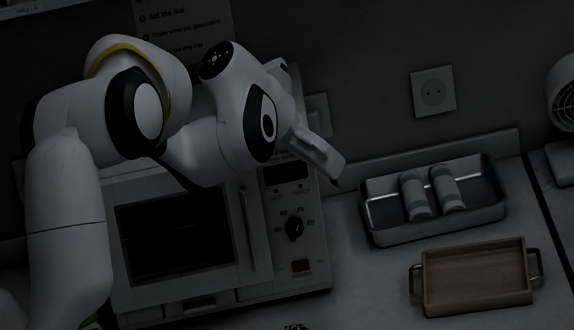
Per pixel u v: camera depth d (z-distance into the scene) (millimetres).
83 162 2261
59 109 2329
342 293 3063
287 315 3038
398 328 2938
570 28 3268
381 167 3341
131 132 2282
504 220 3162
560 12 3254
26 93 3249
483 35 3262
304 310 3041
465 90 3304
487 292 2963
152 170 2937
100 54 2396
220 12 3209
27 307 3232
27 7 2853
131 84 2295
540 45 3278
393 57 3268
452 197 3172
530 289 2915
